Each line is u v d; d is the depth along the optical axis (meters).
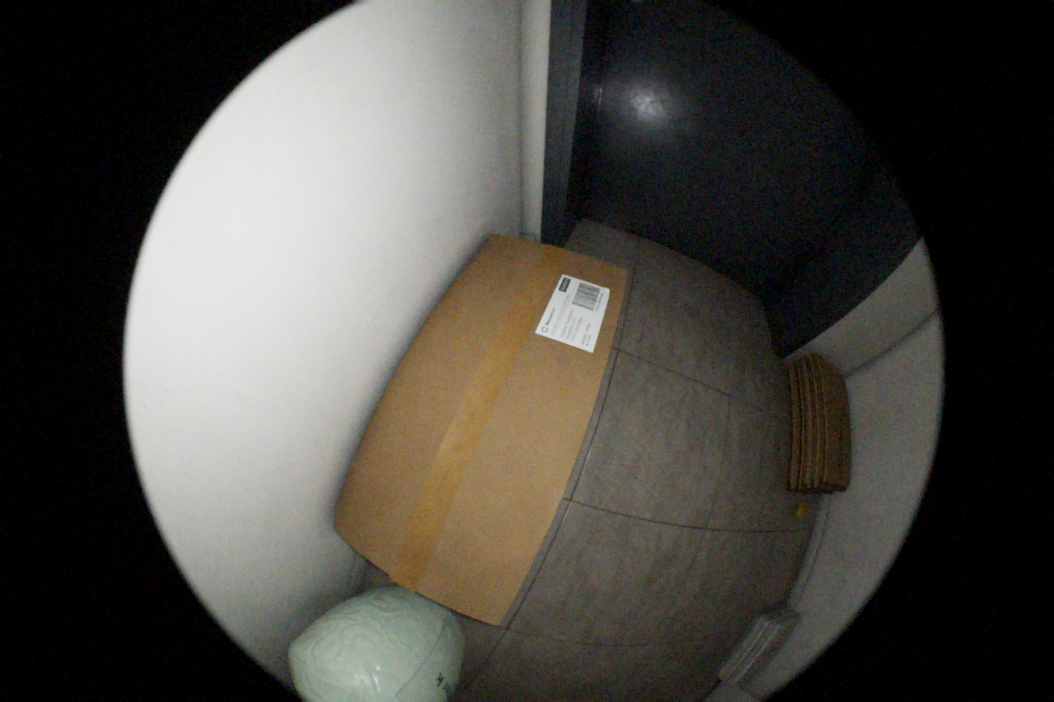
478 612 0.210
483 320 0.399
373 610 0.181
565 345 0.383
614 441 0.514
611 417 0.537
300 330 0.174
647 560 0.391
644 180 0.592
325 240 0.163
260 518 0.110
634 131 0.440
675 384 0.571
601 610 0.338
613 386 0.568
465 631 0.302
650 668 0.204
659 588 0.352
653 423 0.530
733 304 0.705
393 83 0.091
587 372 0.365
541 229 0.661
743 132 0.245
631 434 0.520
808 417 0.419
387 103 0.111
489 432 0.326
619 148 0.519
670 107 0.308
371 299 0.271
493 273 0.444
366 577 0.338
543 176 0.488
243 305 0.094
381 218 0.222
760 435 0.503
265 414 0.141
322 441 0.238
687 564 0.373
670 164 0.492
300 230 0.127
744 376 0.583
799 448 0.417
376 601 0.212
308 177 0.100
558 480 0.301
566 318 0.402
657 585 0.357
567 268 0.454
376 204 0.203
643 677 0.185
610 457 0.499
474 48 0.109
